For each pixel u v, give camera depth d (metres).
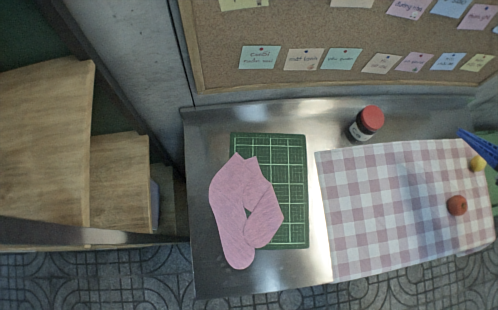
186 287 1.469
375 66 0.622
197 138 0.800
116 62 0.529
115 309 1.423
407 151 0.822
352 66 0.623
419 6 0.423
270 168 0.790
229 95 0.736
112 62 0.527
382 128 0.833
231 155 0.792
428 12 0.438
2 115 0.410
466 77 0.684
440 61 0.602
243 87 0.669
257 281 0.731
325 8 0.437
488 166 1.063
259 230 0.752
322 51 0.558
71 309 1.404
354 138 0.806
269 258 0.744
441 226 0.779
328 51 0.561
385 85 0.750
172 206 1.116
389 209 0.783
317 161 0.801
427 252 0.760
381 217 0.777
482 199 0.803
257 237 0.748
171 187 1.131
